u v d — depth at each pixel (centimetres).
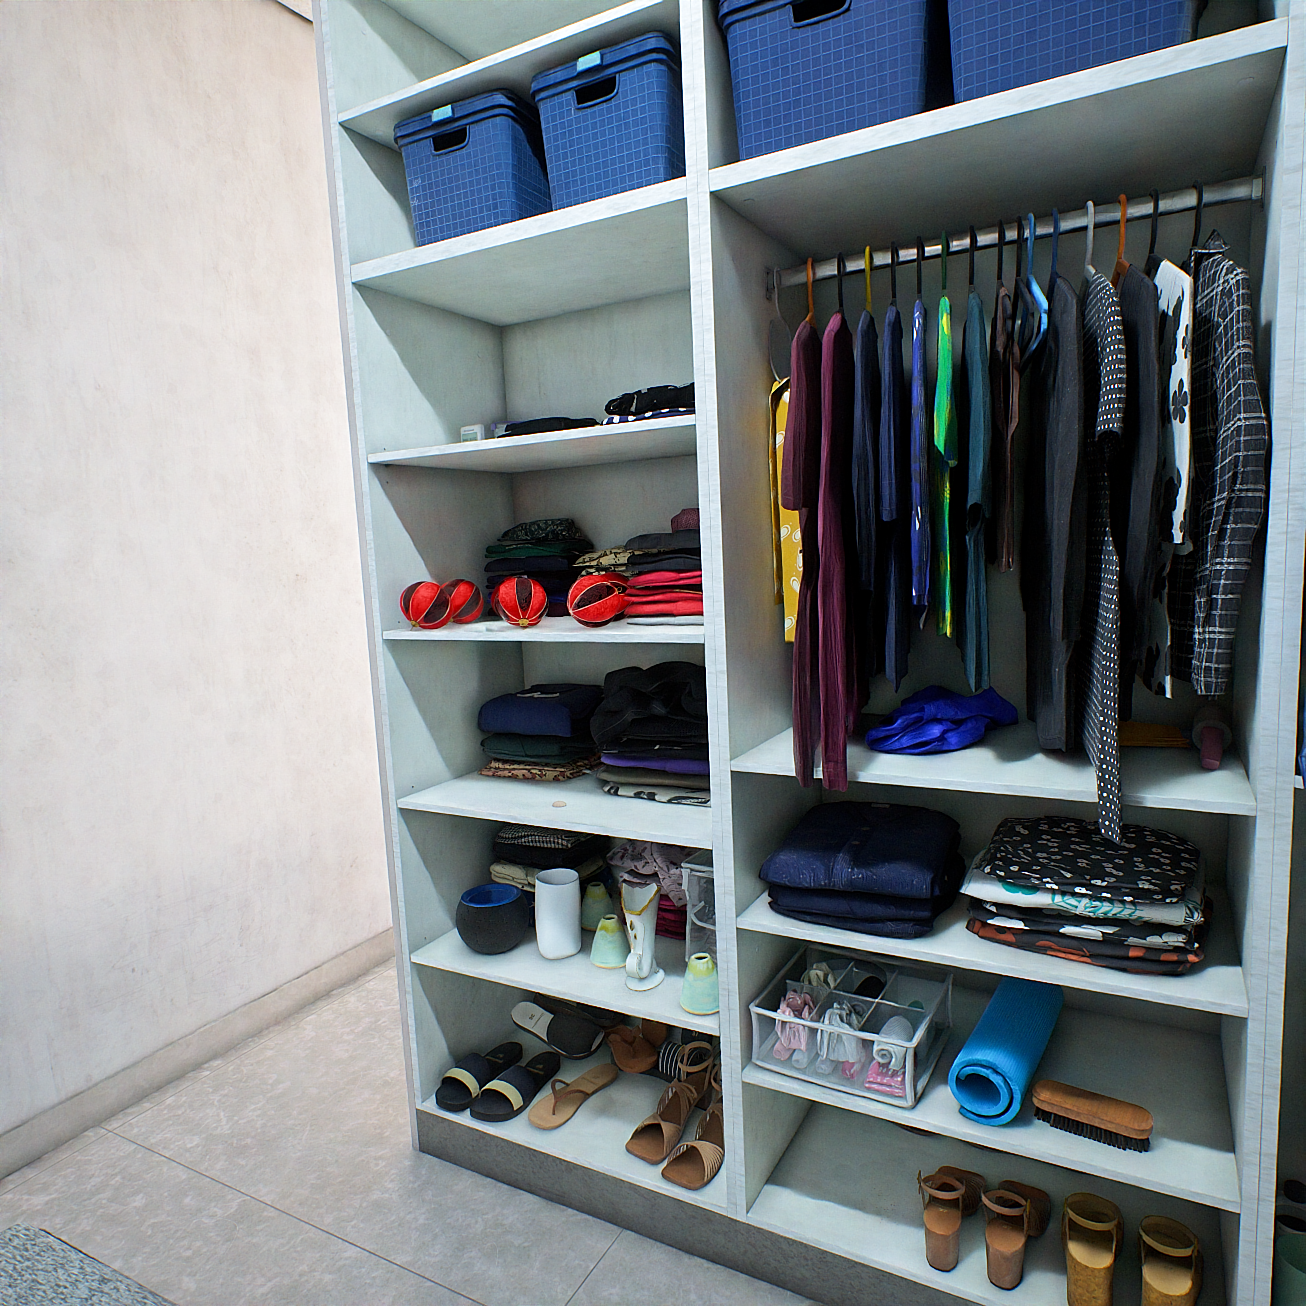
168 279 218.5
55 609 197.7
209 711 230.5
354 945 274.3
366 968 277.1
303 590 255.0
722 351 138.5
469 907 181.3
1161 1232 138.4
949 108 116.4
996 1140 131.7
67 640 200.0
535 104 150.6
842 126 126.1
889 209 144.0
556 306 192.3
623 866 195.3
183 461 222.9
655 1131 176.1
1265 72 105.2
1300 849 146.5
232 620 235.6
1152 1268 128.3
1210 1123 133.0
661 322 188.0
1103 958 125.7
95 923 206.7
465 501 198.0
